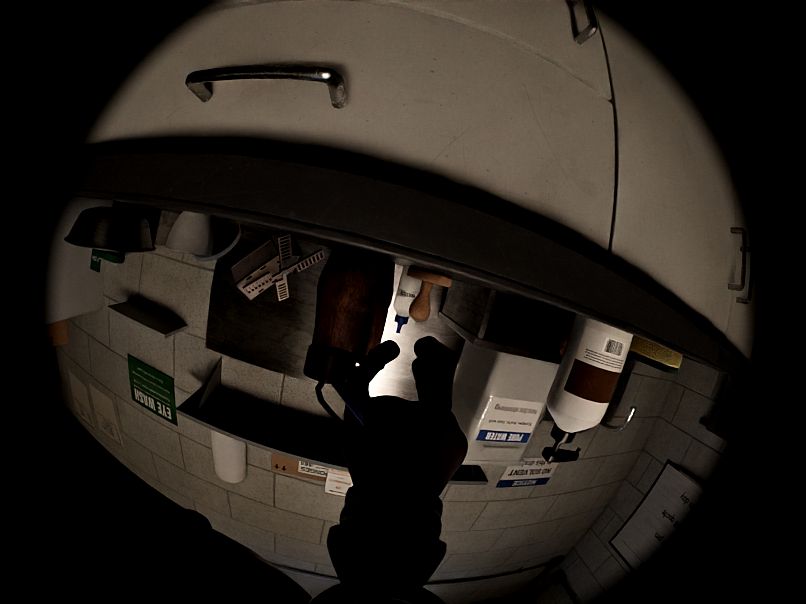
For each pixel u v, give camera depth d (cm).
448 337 78.1
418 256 14.5
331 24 14.9
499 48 16.6
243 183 13.0
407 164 17.6
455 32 16.0
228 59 14.3
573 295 15.8
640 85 18.1
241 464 66.4
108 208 36.8
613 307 16.4
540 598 101.8
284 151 16.6
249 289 30.1
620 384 89.4
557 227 19.3
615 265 20.3
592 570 84.1
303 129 16.5
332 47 15.4
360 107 16.6
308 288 72.5
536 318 67.8
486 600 112.6
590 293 16.0
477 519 92.8
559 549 109.4
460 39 16.2
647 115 18.7
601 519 105.4
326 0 14.1
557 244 15.2
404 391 79.0
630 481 100.7
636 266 20.7
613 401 90.2
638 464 101.2
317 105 16.3
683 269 21.8
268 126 16.1
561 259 15.4
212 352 73.0
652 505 75.4
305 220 13.7
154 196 12.3
